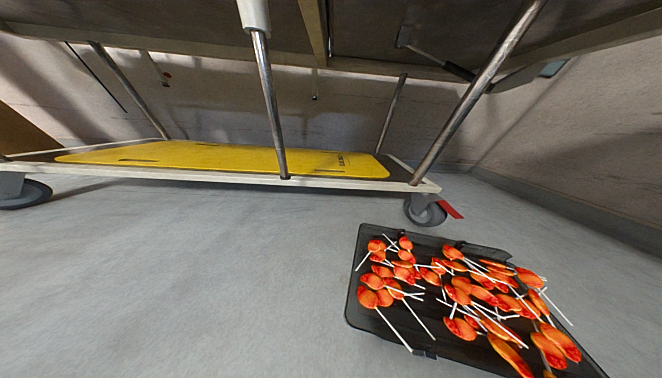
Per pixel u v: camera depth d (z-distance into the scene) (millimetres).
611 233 573
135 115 862
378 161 709
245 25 168
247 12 160
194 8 358
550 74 723
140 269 324
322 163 595
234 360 218
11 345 215
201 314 263
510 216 643
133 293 283
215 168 462
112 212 479
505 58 245
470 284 281
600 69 632
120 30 506
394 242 379
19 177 439
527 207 732
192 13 379
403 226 526
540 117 802
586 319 301
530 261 426
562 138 719
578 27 316
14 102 809
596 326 292
